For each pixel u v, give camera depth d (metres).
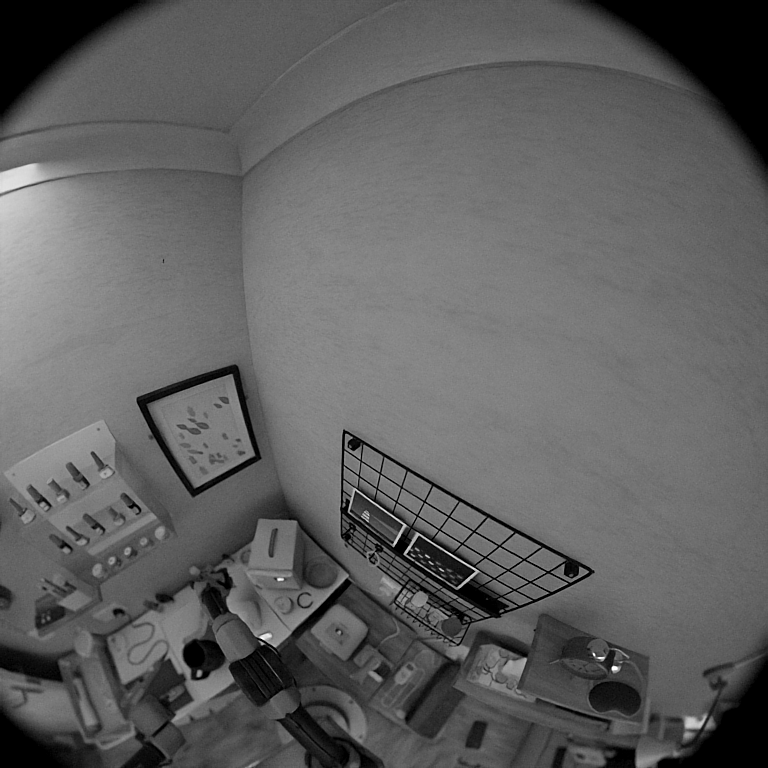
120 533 0.404
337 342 0.362
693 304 0.058
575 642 0.167
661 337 0.092
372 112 0.141
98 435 0.322
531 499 0.239
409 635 0.720
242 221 0.404
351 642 0.641
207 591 0.427
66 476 0.255
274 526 0.799
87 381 0.274
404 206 0.198
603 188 0.072
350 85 0.114
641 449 0.130
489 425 0.248
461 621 0.441
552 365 0.177
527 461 0.229
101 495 0.346
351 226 0.251
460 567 0.348
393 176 0.184
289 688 0.236
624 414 0.138
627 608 0.146
